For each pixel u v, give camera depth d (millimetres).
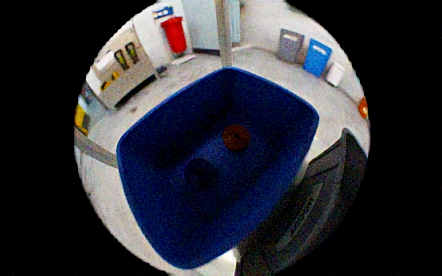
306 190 176
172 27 905
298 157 120
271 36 1261
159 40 1140
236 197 239
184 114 270
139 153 218
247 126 351
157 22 838
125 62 745
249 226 86
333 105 703
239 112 380
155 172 237
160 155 287
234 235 82
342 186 180
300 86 865
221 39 277
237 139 302
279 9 671
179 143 322
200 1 645
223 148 317
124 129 778
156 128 229
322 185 130
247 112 345
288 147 196
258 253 120
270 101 243
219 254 69
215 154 309
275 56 1375
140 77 992
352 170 134
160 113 215
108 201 407
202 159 278
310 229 77
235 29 1116
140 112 870
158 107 203
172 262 57
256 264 87
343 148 111
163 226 114
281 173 126
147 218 102
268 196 104
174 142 303
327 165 150
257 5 815
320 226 62
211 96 300
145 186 160
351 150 128
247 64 1166
